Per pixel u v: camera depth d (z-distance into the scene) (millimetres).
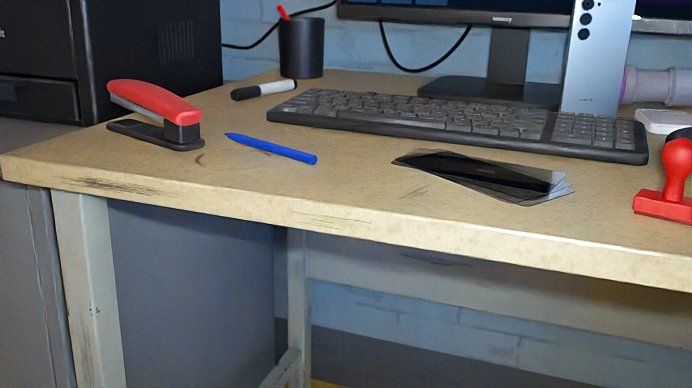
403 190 557
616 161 650
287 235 1296
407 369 1417
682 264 441
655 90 914
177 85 1059
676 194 497
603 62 804
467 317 1327
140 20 947
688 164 483
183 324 1082
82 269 684
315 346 1485
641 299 1099
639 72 920
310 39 1078
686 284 444
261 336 1404
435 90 960
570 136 675
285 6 1254
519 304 1179
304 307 1337
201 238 1102
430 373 1399
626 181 596
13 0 871
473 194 552
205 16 1112
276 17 1268
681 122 784
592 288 1123
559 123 721
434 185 572
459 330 1342
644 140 682
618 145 656
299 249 1296
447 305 1334
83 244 672
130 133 703
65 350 815
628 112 896
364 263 1265
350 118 759
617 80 812
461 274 1201
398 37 1197
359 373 1465
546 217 503
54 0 848
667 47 1049
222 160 631
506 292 1181
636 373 1238
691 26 837
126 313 927
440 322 1352
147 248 955
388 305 1383
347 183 572
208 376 1193
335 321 1444
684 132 649
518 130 696
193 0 1071
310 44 1081
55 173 615
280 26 1090
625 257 453
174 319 1053
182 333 1083
